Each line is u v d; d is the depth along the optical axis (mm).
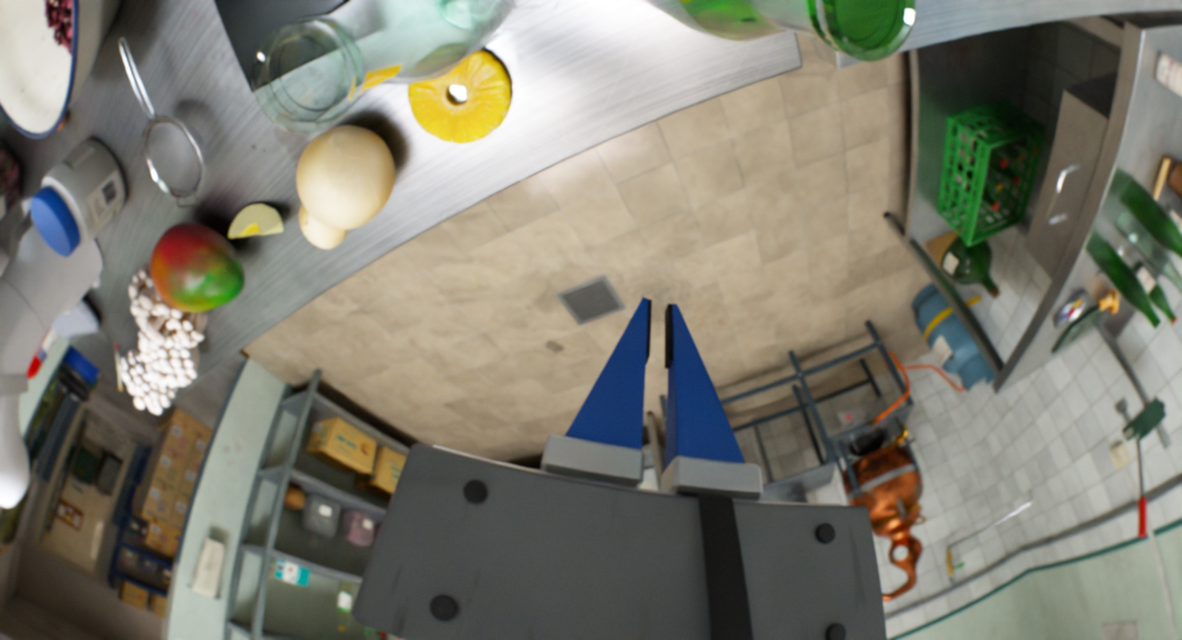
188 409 2261
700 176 1304
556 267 1542
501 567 80
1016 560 1251
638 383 141
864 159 1266
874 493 1474
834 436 1692
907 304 1900
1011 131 777
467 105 270
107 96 179
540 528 89
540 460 2828
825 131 1189
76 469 2820
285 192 307
